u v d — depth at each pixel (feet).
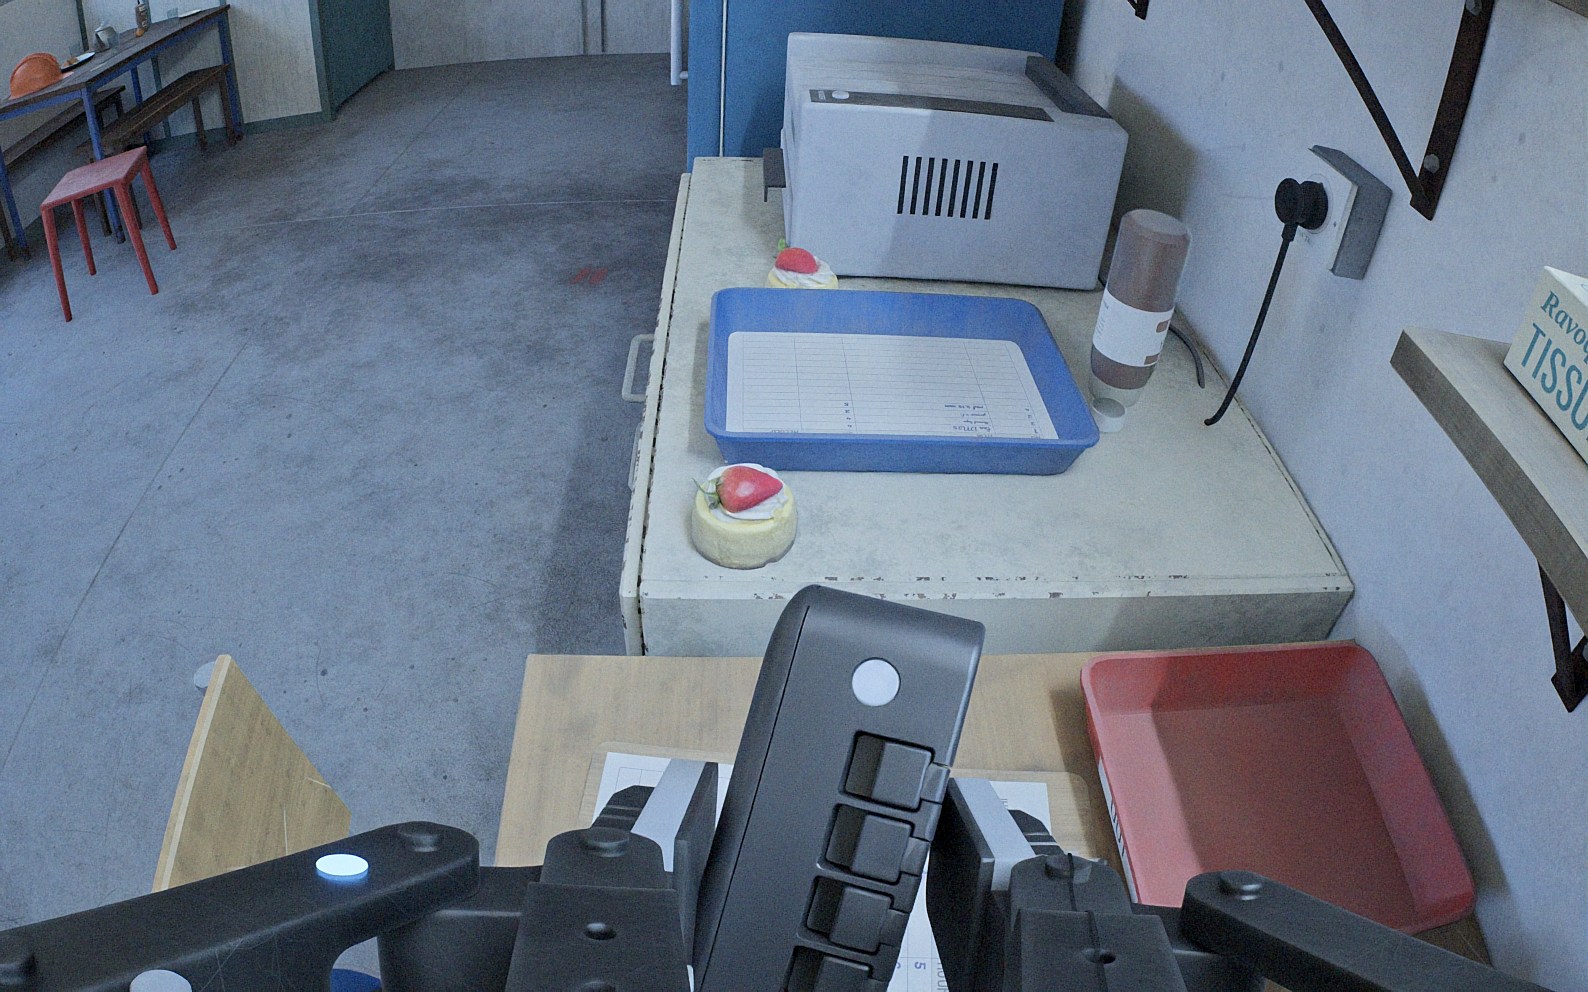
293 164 11.382
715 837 0.382
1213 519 2.524
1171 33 3.291
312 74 12.181
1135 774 1.979
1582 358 1.052
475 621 5.426
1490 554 1.774
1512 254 1.629
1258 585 2.329
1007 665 2.227
